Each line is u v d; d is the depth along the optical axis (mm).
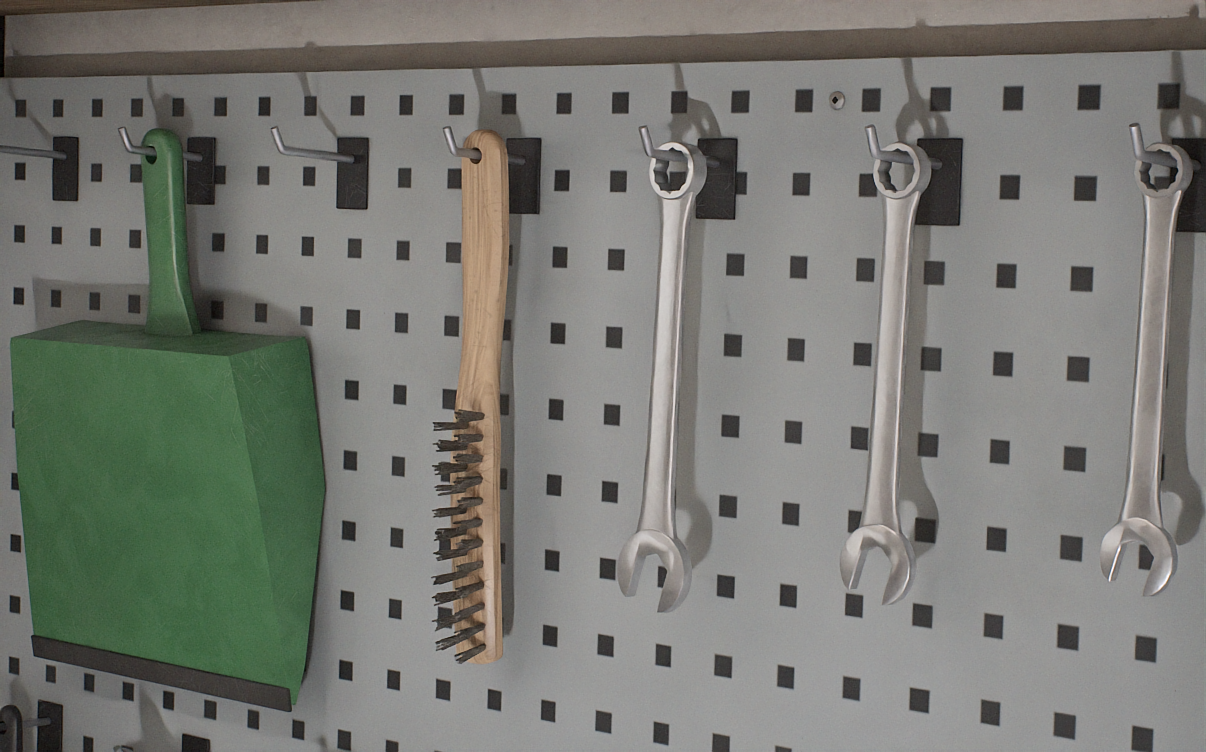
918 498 1101
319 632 1354
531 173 1241
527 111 1244
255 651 1338
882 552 1114
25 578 1523
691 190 1134
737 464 1165
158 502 1365
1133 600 1034
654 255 1194
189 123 1411
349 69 1363
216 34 1433
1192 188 1009
